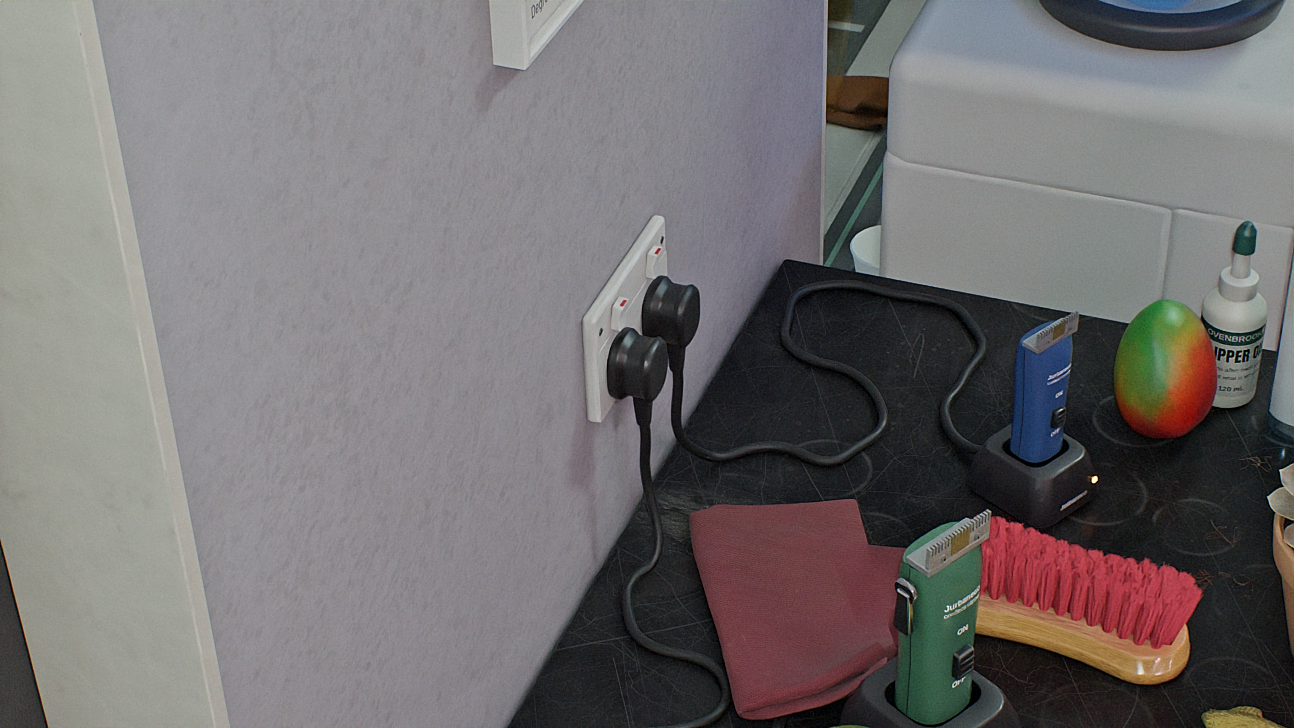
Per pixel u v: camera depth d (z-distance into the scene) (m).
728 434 1.563
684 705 1.366
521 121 1.209
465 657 1.284
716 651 1.401
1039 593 1.380
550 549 1.380
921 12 1.753
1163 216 1.687
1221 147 1.638
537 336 1.291
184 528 0.955
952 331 1.647
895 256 1.791
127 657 1.010
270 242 0.977
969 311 1.665
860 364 1.620
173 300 0.911
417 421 1.158
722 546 1.456
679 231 1.493
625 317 1.382
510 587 1.329
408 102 1.076
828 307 1.674
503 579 1.316
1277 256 1.672
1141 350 1.507
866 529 1.484
